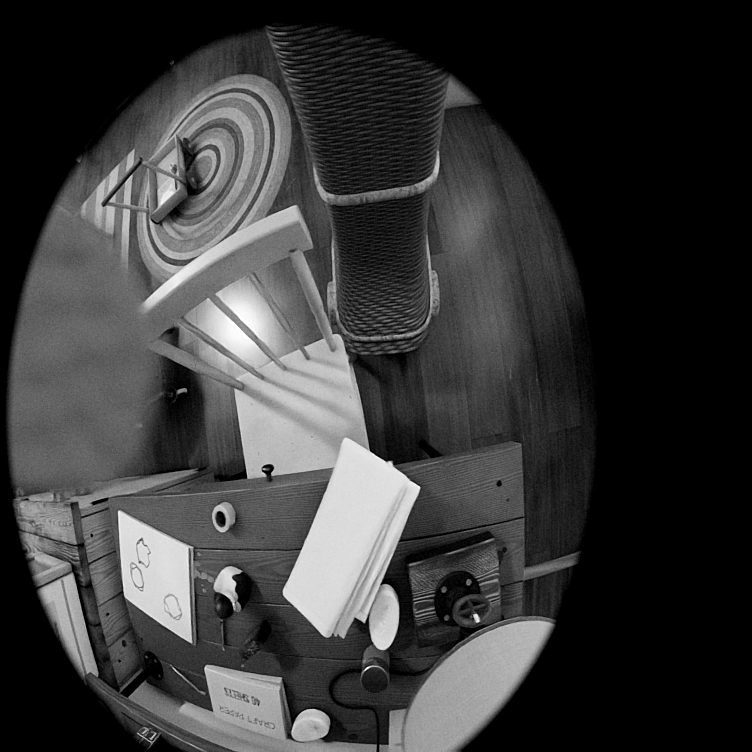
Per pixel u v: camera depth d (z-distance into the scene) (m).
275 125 1.264
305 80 0.284
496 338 0.974
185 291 0.421
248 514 0.505
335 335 0.743
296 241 0.382
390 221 0.571
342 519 0.397
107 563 0.692
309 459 0.771
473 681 0.148
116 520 0.640
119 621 0.687
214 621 0.540
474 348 1.006
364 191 0.490
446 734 0.135
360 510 0.388
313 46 0.237
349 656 0.448
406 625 0.416
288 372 0.786
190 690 0.577
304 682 0.476
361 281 0.769
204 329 1.409
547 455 0.906
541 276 0.895
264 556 0.496
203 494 0.537
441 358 1.052
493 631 0.170
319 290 1.209
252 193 1.309
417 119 0.325
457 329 1.027
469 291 1.005
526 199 0.895
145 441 1.568
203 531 0.540
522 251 0.919
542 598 0.899
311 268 1.219
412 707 0.188
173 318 0.478
